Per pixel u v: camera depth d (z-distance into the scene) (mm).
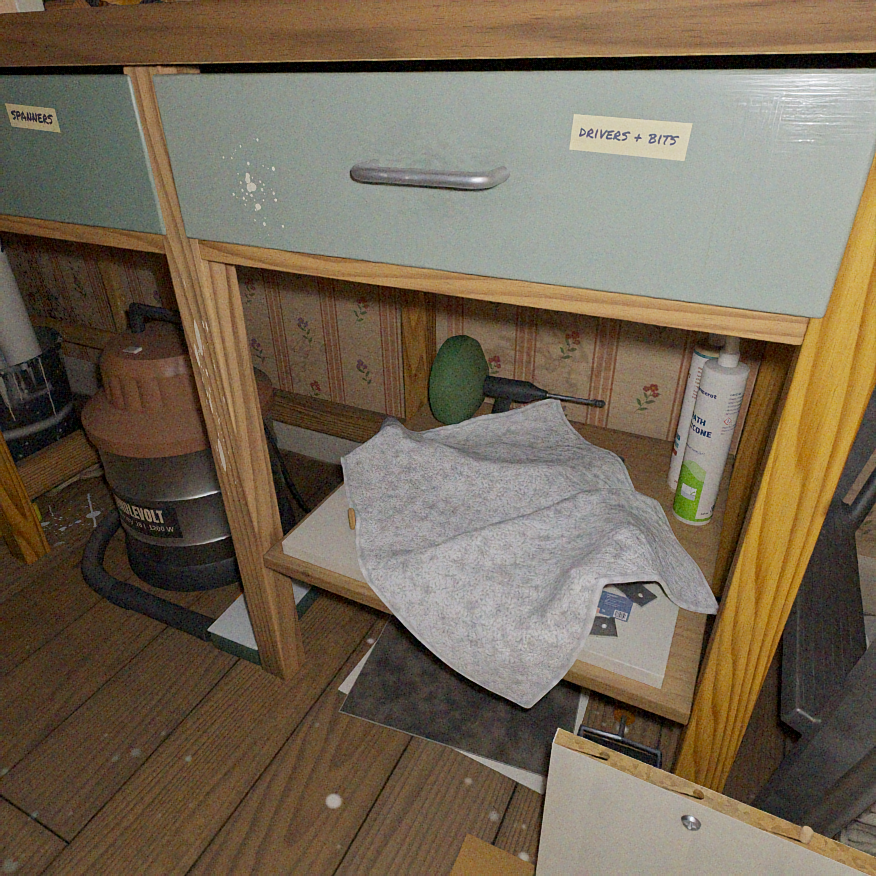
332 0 396
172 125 531
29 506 1098
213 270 610
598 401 928
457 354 963
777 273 381
